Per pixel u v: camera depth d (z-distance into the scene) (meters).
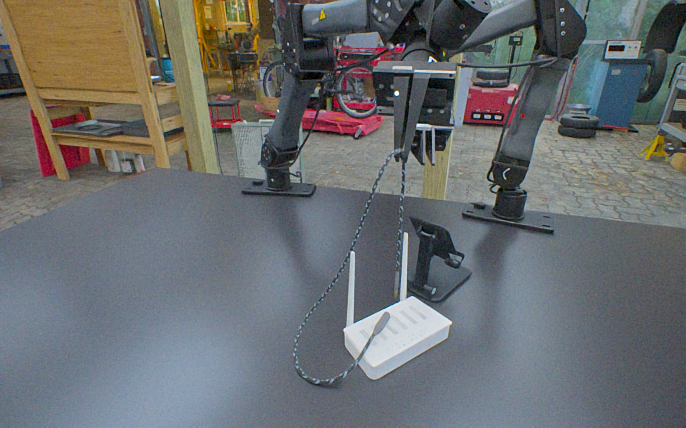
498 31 0.675
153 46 7.141
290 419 0.407
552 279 0.634
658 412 0.412
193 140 2.828
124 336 0.521
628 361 0.475
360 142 4.355
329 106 5.900
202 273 0.657
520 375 0.457
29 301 0.591
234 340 0.512
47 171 3.352
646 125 5.035
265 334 0.522
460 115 4.988
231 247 0.736
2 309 0.574
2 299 0.595
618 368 0.466
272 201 0.937
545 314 0.556
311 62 0.723
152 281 0.636
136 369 0.469
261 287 0.619
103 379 0.456
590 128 4.401
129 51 2.486
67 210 0.897
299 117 0.846
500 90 4.784
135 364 0.476
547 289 0.610
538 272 0.653
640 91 4.733
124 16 2.389
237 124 2.823
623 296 0.592
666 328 0.528
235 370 0.467
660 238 0.757
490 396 0.431
